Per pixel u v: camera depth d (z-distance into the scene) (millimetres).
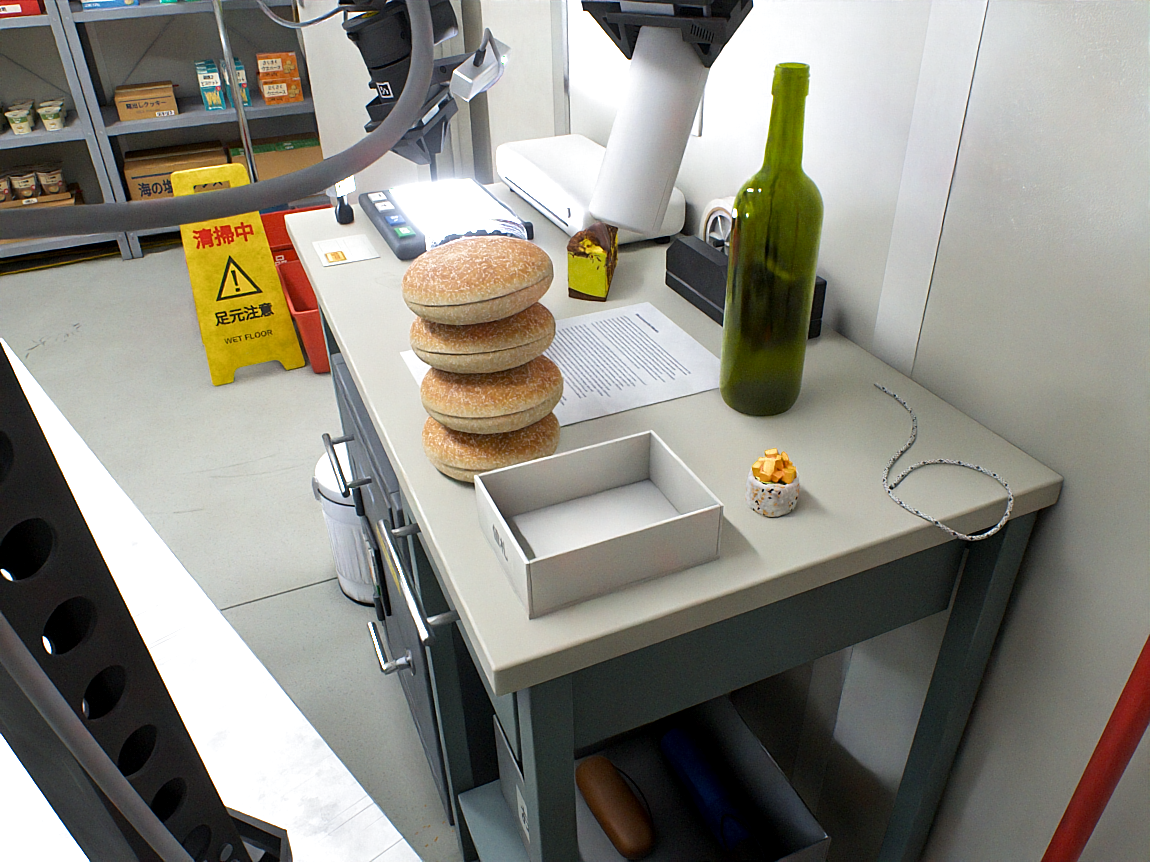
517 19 2492
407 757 1507
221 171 2479
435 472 745
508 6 2464
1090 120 625
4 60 3411
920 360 846
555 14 2531
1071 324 681
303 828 560
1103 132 619
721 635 696
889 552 669
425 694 1248
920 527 670
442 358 669
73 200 3446
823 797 1225
